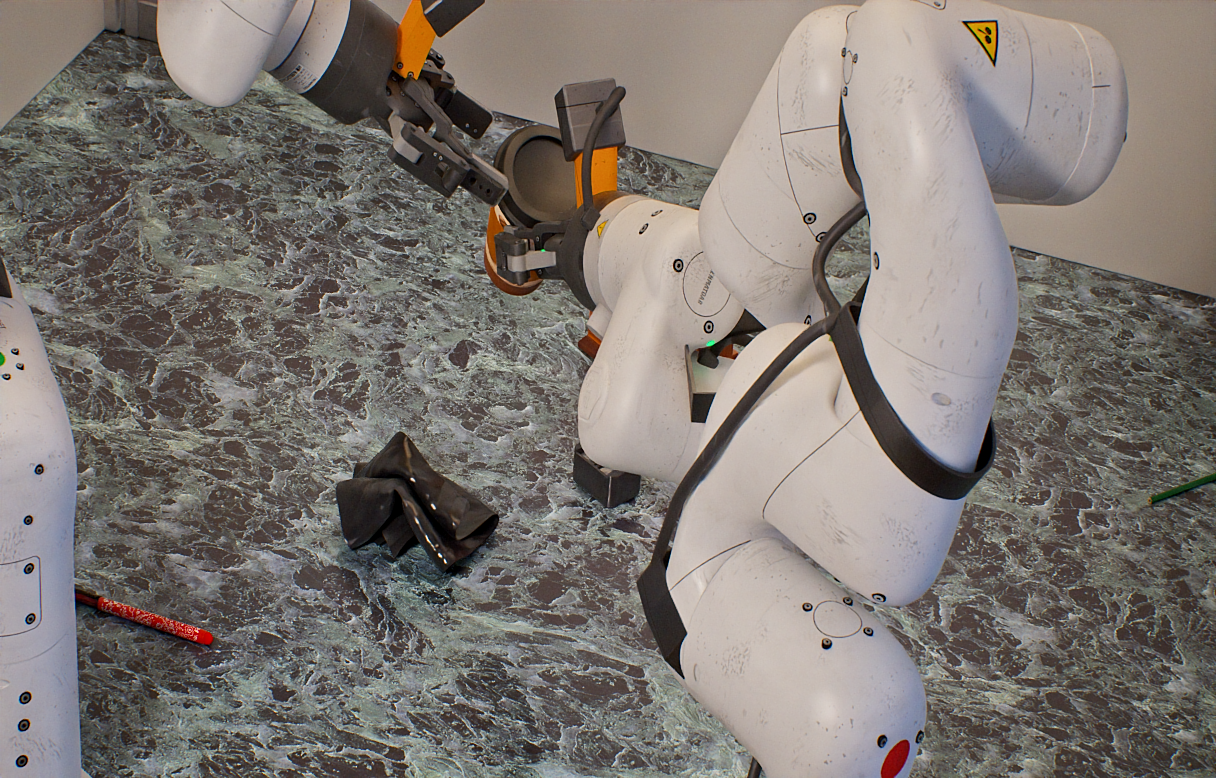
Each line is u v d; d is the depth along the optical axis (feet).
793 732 4.451
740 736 4.597
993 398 4.330
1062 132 4.352
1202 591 6.493
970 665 6.183
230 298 7.227
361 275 7.380
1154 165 7.537
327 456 6.659
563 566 6.366
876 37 4.229
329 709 5.872
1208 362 7.362
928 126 4.152
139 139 7.908
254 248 7.452
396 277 7.387
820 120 4.624
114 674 5.912
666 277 5.166
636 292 5.219
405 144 5.701
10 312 5.121
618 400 5.171
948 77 4.187
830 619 4.505
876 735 4.414
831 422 4.386
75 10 8.236
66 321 7.068
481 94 8.226
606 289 5.440
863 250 7.717
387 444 6.375
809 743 4.430
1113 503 6.768
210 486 6.516
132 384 6.851
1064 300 7.575
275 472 6.585
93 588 6.154
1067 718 6.055
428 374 7.000
